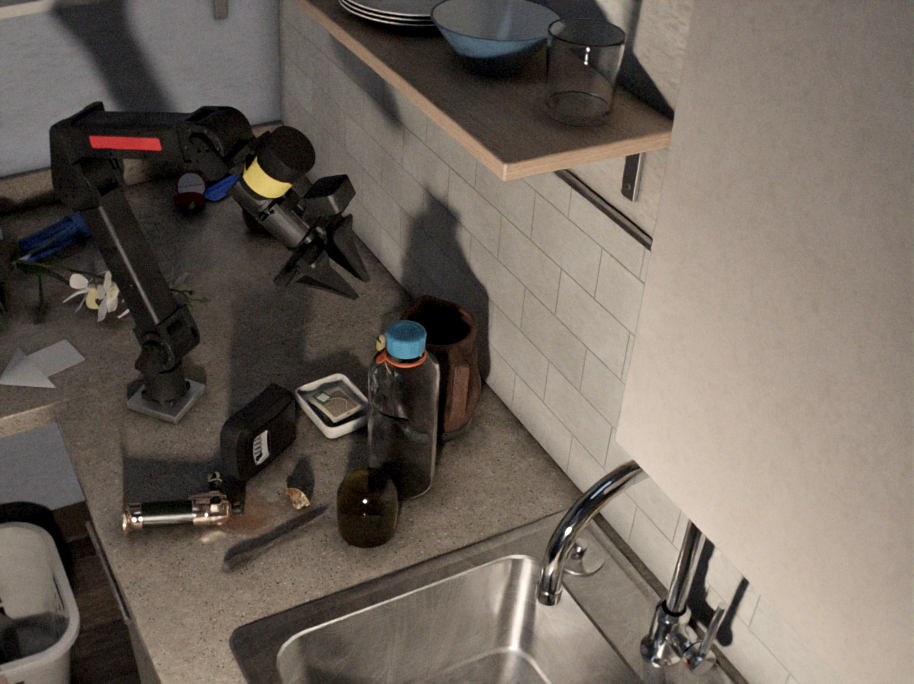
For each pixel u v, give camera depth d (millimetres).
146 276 1496
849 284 543
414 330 1373
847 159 522
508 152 1068
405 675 1443
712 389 667
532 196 1439
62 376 1662
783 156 561
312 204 1273
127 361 1700
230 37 2088
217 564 1383
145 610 1315
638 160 1215
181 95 2106
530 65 1246
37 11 1621
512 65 1191
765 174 577
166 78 2071
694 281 656
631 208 1263
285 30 2095
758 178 583
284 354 1736
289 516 1458
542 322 1501
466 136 1101
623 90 1205
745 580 1232
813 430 594
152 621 1303
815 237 556
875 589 578
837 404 572
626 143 1108
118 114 1379
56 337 1739
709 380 668
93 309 1805
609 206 1295
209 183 2152
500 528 1462
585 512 1038
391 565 1400
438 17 1211
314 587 1363
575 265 1389
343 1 1315
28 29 1881
